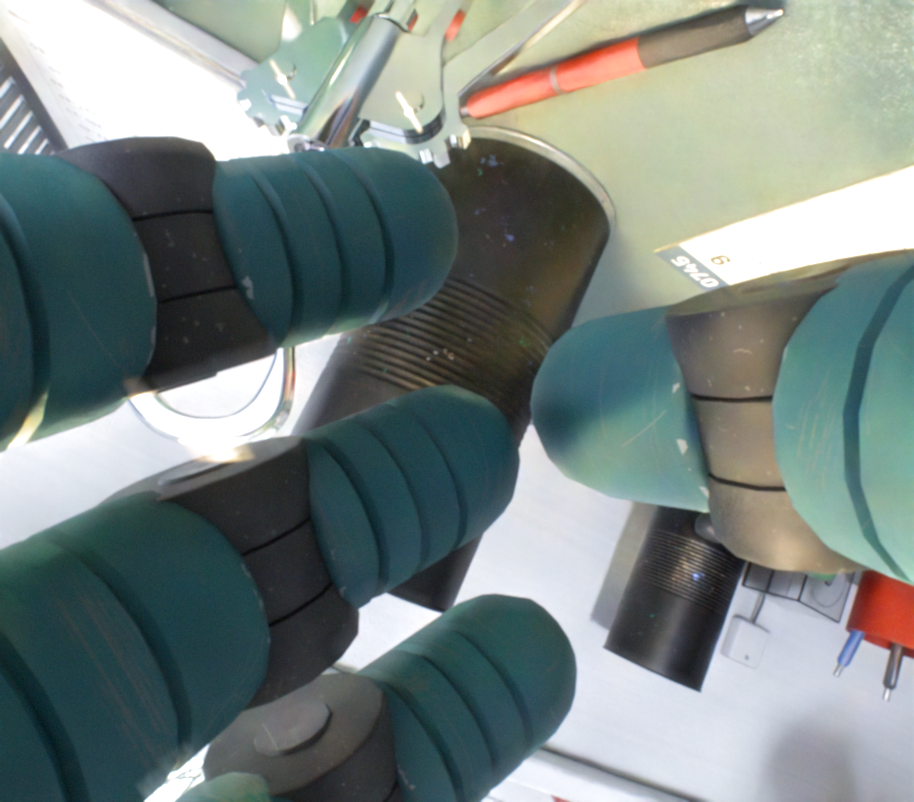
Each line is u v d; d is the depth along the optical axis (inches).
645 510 31.01
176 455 25.16
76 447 24.14
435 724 3.48
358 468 3.28
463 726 3.54
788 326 2.64
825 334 2.41
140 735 2.14
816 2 6.91
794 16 7.17
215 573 2.55
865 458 2.17
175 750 2.32
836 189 9.33
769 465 2.85
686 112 9.29
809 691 33.03
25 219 2.11
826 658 33.52
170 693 2.30
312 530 3.09
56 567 2.23
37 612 2.05
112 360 2.42
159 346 2.66
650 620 24.38
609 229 12.43
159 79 13.64
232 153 15.66
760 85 8.26
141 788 2.20
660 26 8.11
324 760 3.07
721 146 9.60
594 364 3.74
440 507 3.48
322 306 3.26
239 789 2.94
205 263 2.80
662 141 10.06
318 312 3.28
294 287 3.13
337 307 3.35
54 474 23.84
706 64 8.34
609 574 30.17
